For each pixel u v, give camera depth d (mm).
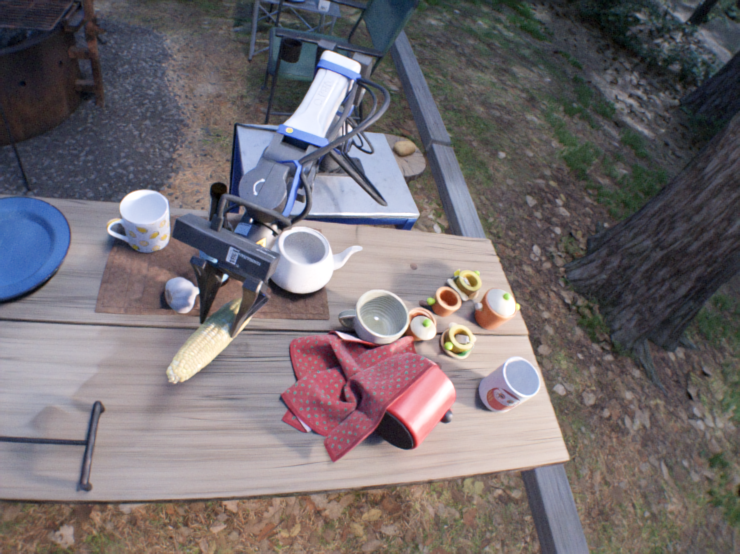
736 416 2056
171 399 631
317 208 1020
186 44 2568
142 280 725
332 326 793
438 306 858
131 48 2389
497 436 759
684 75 5653
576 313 2168
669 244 1872
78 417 573
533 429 789
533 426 793
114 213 790
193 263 526
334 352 749
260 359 714
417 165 1885
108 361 633
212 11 2919
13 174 1645
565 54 4694
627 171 3387
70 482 523
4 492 487
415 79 2941
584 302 2238
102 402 596
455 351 820
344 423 666
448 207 2284
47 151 1768
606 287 2173
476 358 847
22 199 721
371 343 749
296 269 745
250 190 505
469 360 840
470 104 3177
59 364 605
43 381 584
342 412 668
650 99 4889
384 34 1980
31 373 584
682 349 2274
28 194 1610
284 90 2558
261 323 753
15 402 554
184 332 700
